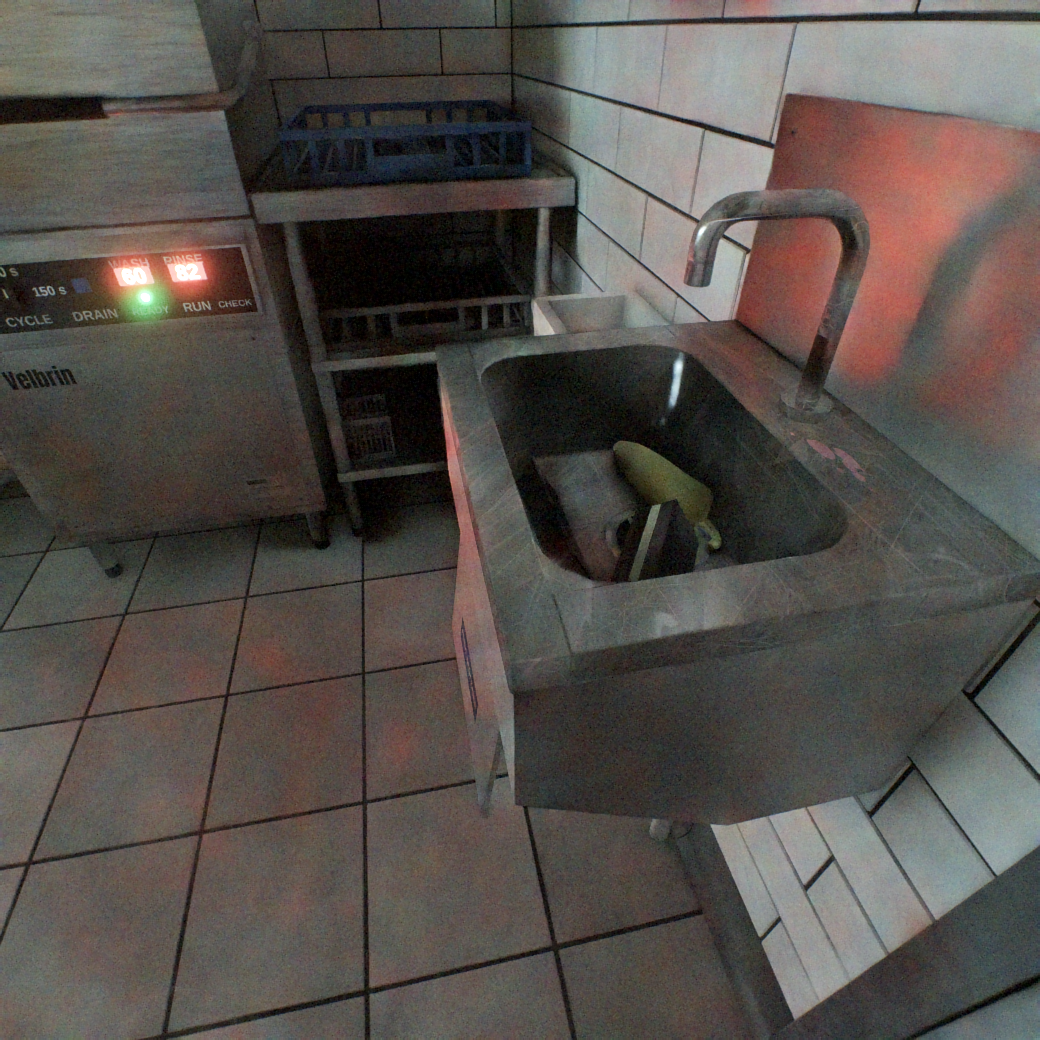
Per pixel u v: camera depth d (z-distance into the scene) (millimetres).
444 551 1668
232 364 1268
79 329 1140
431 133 1171
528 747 376
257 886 1015
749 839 839
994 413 390
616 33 925
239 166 1066
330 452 1728
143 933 959
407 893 1007
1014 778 422
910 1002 543
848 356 516
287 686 1330
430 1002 890
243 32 1240
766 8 573
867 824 586
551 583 362
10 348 1161
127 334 1190
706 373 589
